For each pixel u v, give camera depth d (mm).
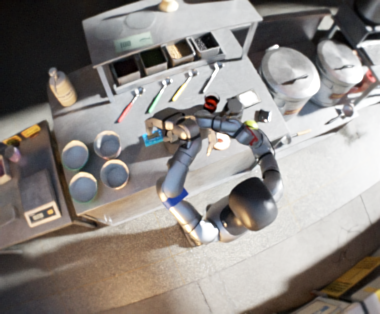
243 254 1924
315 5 2754
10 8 2557
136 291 1805
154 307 1777
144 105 1289
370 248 1956
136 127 1255
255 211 703
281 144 1678
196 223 844
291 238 1970
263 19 1501
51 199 1274
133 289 1808
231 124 922
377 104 2385
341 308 1252
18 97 2203
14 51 2363
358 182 2126
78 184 1148
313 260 1922
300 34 1830
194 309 1787
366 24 1439
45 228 1283
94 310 1733
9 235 1250
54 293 1743
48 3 2583
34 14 2528
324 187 2099
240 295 1831
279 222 2003
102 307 1747
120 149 1194
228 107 1153
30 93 2218
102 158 1205
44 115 2160
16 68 2299
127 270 1848
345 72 1457
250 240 1956
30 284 1743
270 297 1831
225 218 877
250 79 1361
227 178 1950
